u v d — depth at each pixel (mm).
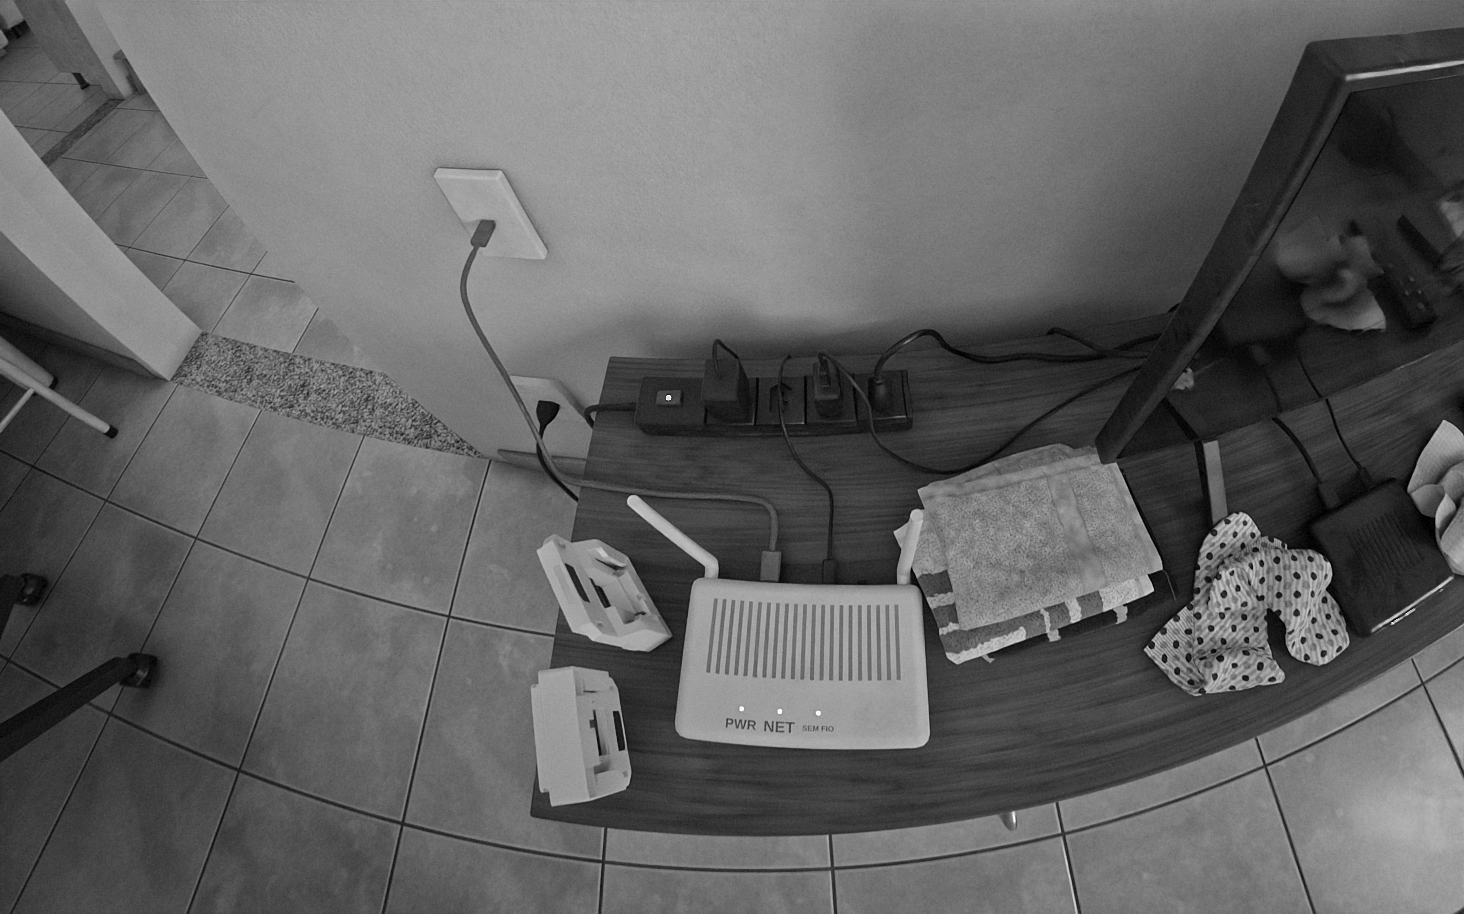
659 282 532
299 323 907
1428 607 295
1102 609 325
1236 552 370
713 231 499
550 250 493
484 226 439
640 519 387
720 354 616
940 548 374
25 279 462
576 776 159
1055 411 504
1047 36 434
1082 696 287
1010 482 413
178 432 594
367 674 423
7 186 418
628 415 469
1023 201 528
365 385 844
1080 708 279
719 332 590
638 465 428
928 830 411
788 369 534
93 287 552
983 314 627
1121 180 533
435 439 800
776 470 444
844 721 256
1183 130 511
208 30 321
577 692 206
